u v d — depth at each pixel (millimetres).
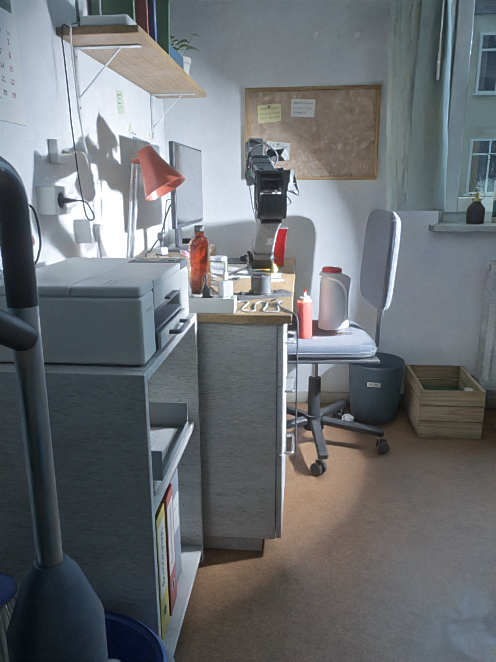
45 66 1368
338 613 1425
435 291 2624
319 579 1549
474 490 1997
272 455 1575
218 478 1611
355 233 2592
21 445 1028
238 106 2500
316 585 1526
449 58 2222
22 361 527
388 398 2521
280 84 2459
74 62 1535
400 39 2192
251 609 1441
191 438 1523
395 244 1953
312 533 1755
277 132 2500
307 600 1471
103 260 1328
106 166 1810
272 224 1492
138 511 1039
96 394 986
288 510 1881
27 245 507
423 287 2624
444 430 2406
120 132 1943
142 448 1004
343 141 2482
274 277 2062
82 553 1076
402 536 1737
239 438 1572
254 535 1648
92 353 1009
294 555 1651
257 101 2475
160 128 2492
